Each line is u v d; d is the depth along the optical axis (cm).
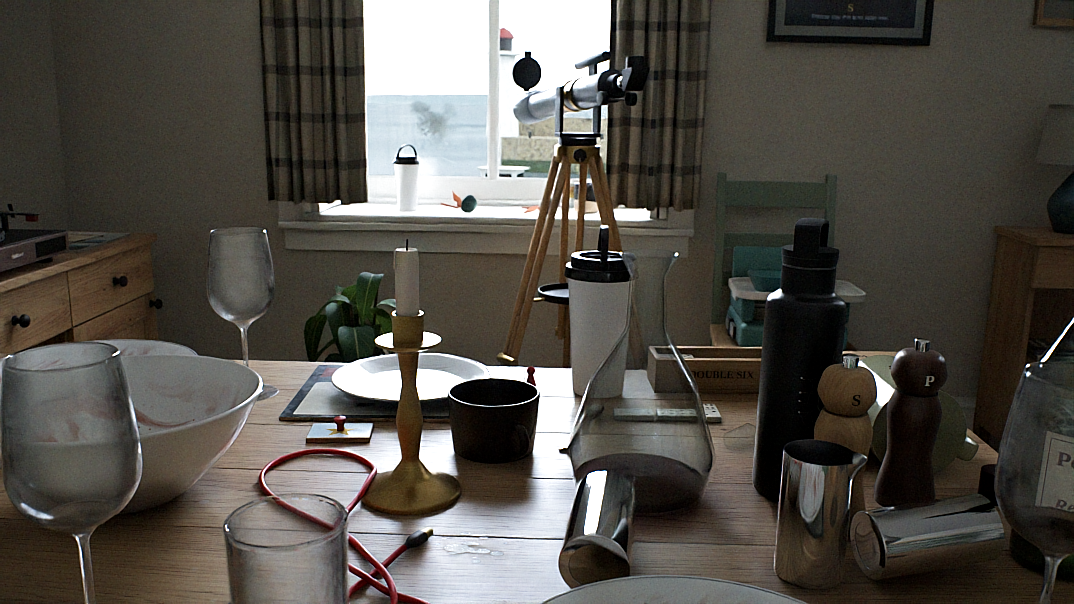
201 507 81.4
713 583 64.5
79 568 70.2
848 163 280.3
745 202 278.8
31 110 270.8
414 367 81.9
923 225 283.8
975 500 71.0
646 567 72.2
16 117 263.3
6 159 259.1
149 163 288.2
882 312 290.6
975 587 69.5
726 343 257.1
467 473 90.1
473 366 119.2
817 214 284.3
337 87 265.9
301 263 293.8
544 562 72.7
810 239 79.1
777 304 81.2
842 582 70.1
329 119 268.4
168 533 76.3
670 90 262.9
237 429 81.2
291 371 123.1
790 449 71.4
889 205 282.8
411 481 83.1
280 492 84.9
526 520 80.1
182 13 277.2
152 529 76.9
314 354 280.2
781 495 70.0
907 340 292.4
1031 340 280.7
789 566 69.5
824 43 272.5
